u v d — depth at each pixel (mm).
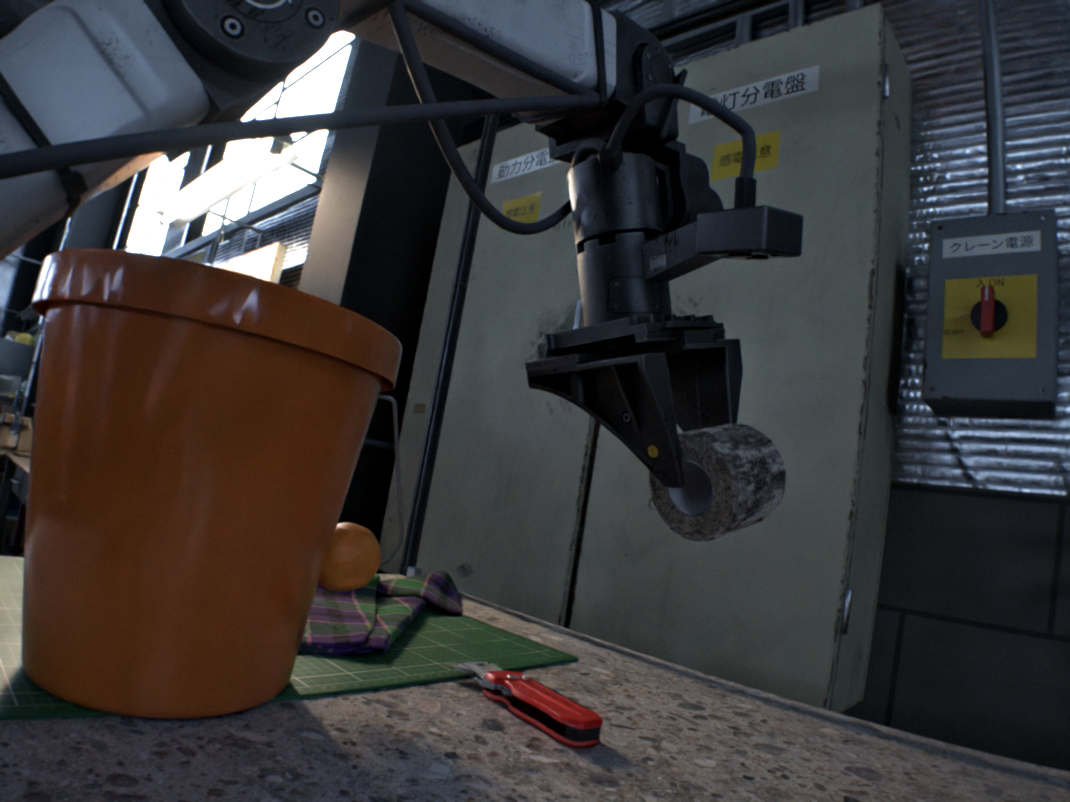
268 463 384
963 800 422
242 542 379
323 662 542
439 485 1447
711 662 941
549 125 392
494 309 1443
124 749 321
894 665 945
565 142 418
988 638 866
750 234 316
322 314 388
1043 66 941
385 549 1534
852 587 872
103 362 349
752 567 930
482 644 702
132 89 186
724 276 1061
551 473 1229
